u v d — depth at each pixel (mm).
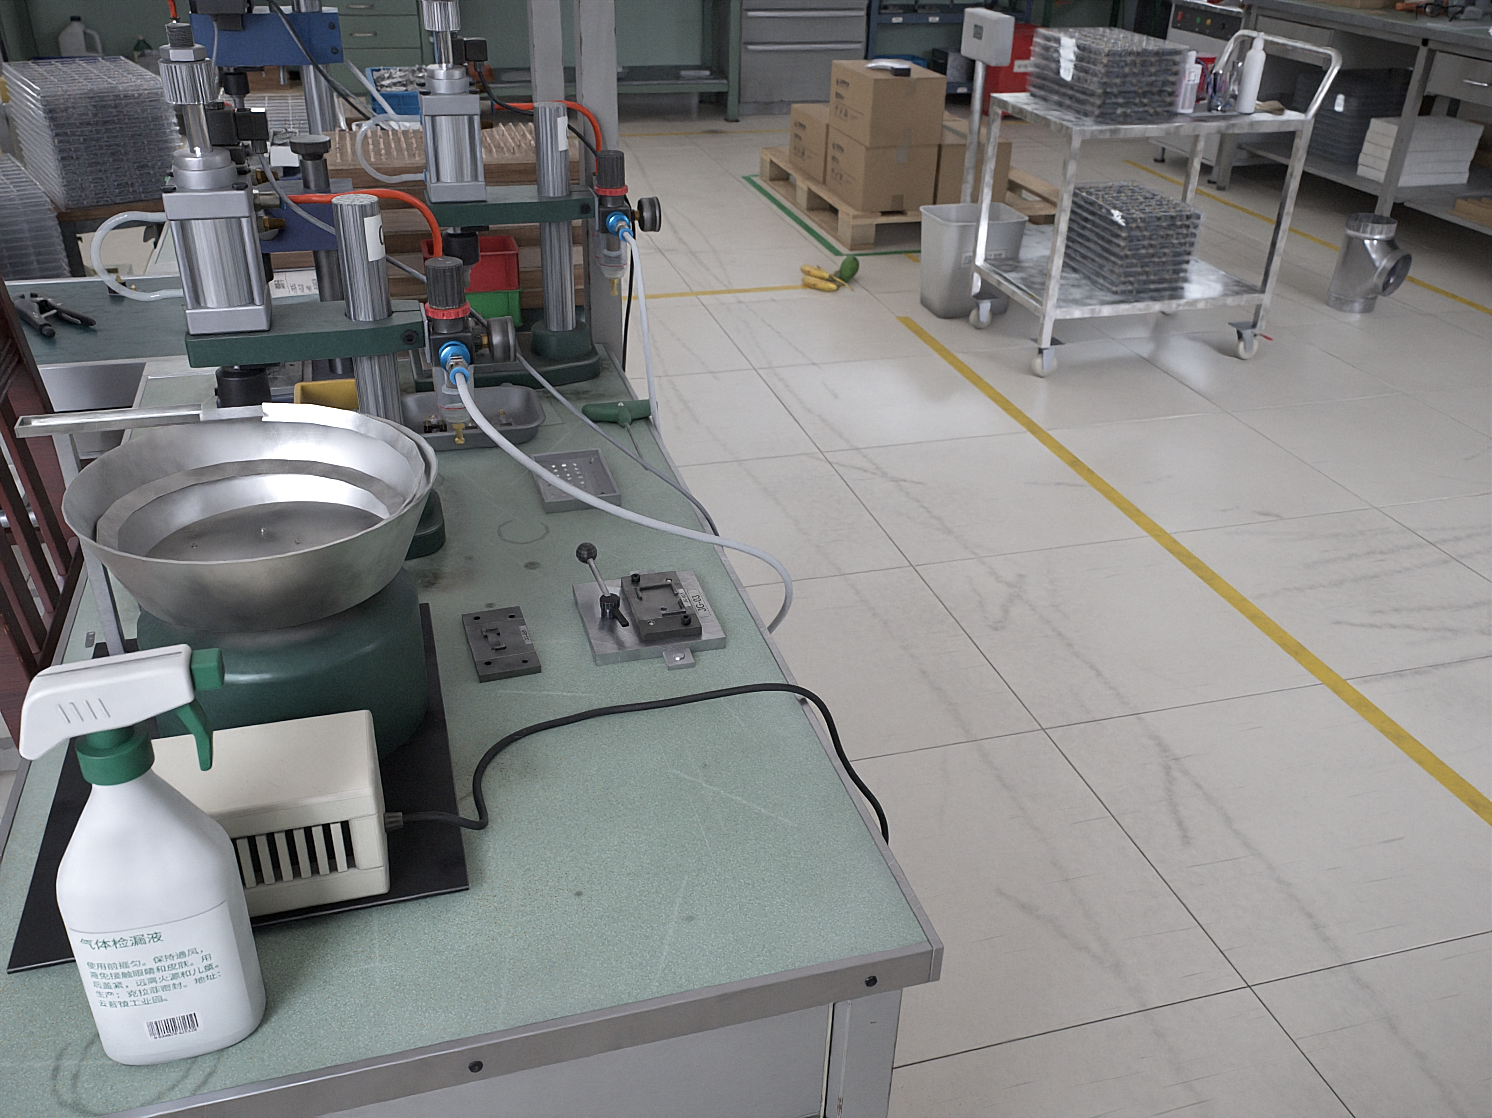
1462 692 2414
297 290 1946
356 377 1194
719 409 3506
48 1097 715
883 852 902
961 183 4902
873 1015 871
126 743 650
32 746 633
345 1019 766
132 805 661
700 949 820
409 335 1163
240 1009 736
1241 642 2544
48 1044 746
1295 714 2338
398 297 1843
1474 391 3768
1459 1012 1749
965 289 4181
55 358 1678
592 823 921
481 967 803
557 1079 843
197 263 1090
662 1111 888
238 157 1122
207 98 1044
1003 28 4142
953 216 4265
